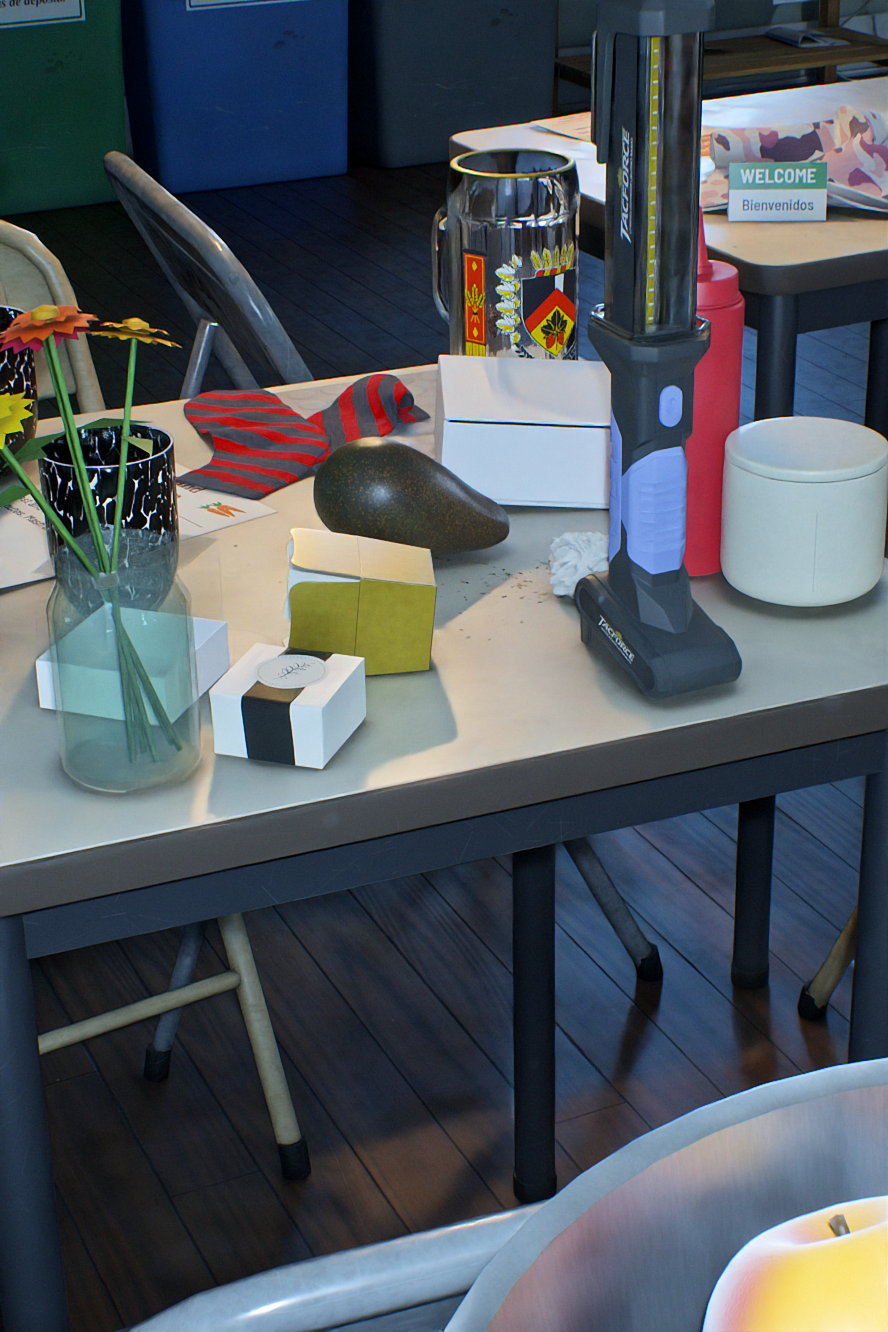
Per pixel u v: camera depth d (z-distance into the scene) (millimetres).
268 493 1433
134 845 1041
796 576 1236
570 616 1256
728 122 2386
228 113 5168
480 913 2368
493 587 1294
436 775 1092
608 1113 2055
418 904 2386
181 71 5084
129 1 5098
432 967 2277
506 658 1209
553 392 1417
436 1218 1928
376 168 5404
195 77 5103
